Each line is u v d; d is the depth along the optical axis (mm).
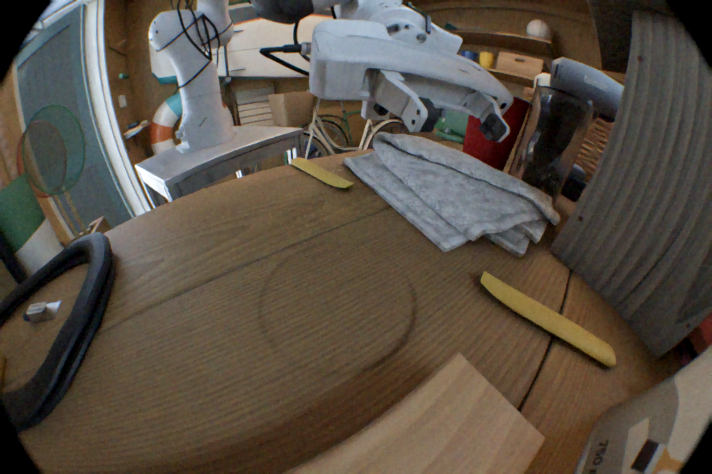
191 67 301
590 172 359
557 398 57
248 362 73
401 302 101
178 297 92
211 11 240
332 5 150
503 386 67
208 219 148
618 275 85
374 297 103
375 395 68
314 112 1356
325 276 112
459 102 156
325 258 122
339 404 65
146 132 1081
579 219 108
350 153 280
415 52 124
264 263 116
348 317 94
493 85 139
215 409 56
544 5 625
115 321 71
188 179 330
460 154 213
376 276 114
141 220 145
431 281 112
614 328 77
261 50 114
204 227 140
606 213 88
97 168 647
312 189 189
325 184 198
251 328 85
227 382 65
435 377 53
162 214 153
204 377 64
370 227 148
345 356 80
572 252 119
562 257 128
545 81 269
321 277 111
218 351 74
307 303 98
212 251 121
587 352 67
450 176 176
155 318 79
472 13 1181
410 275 115
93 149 572
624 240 78
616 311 87
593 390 53
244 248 125
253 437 51
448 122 428
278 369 73
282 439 53
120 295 83
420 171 186
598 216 94
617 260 85
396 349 83
